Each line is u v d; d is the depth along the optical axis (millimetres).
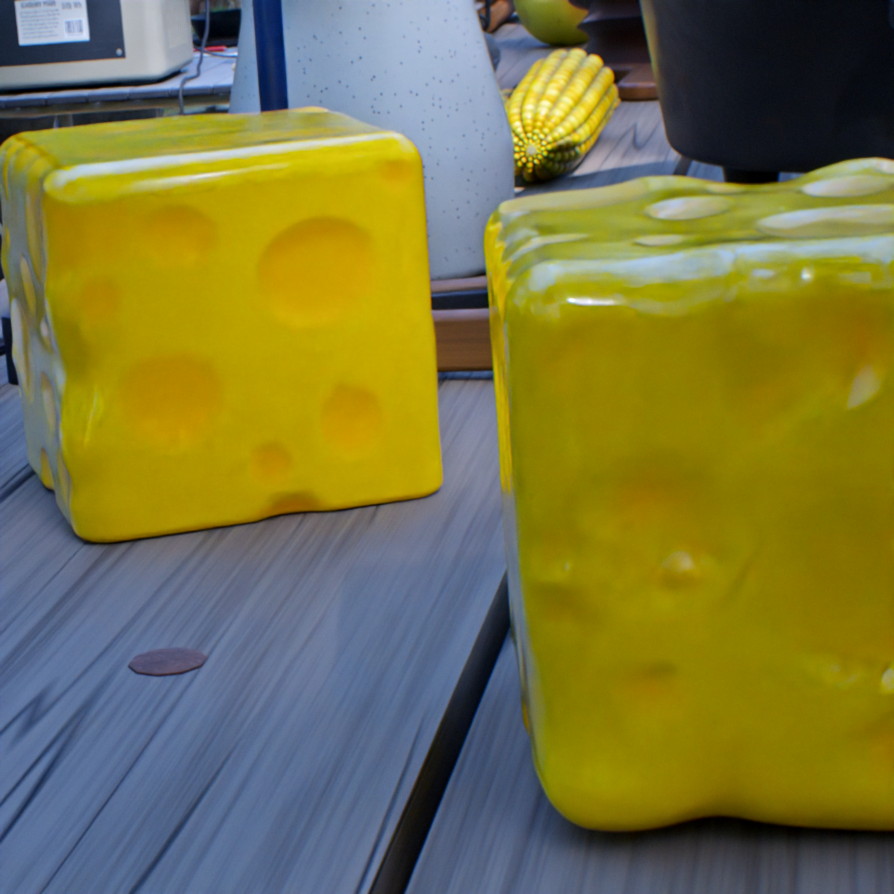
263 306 632
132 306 625
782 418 399
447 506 646
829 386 397
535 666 423
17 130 4191
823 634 408
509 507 442
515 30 1917
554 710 422
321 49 918
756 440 399
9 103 3354
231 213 624
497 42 1838
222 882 431
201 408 637
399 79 915
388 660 534
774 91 886
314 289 635
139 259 622
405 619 560
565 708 420
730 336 393
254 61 940
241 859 439
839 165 476
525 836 437
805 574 405
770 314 393
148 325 627
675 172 1164
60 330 627
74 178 617
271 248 629
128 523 639
